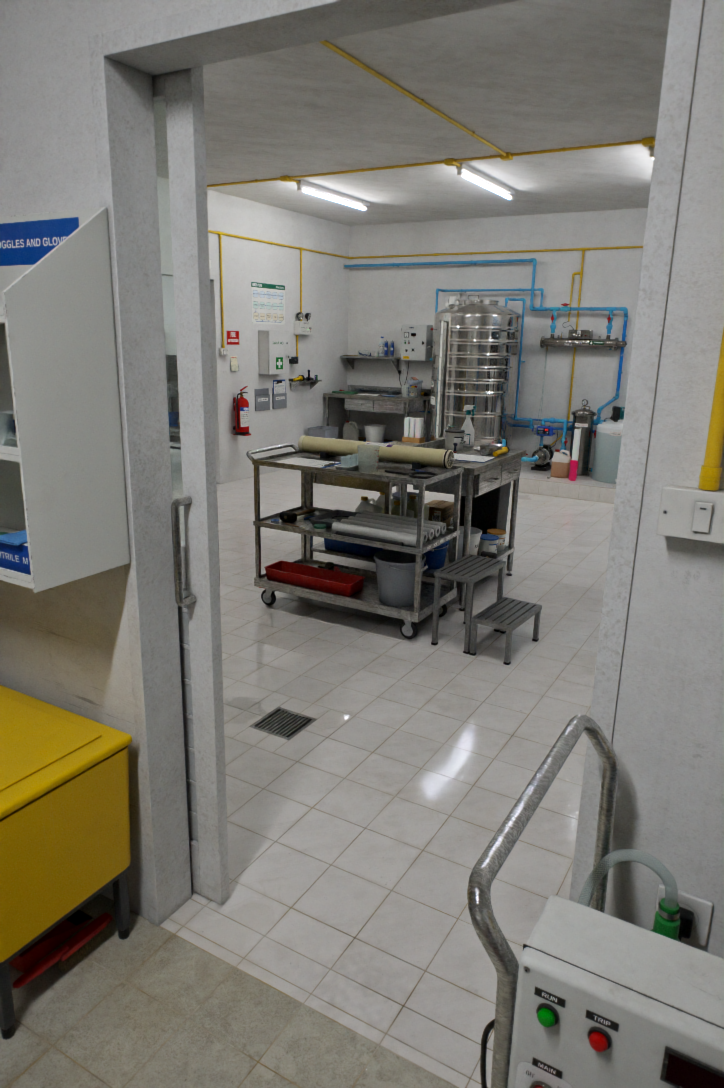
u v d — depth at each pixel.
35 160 1.616
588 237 7.969
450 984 1.851
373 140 5.246
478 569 3.841
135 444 1.680
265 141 5.336
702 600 1.125
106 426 1.615
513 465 4.707
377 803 2.564
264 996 1.806
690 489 1.064
